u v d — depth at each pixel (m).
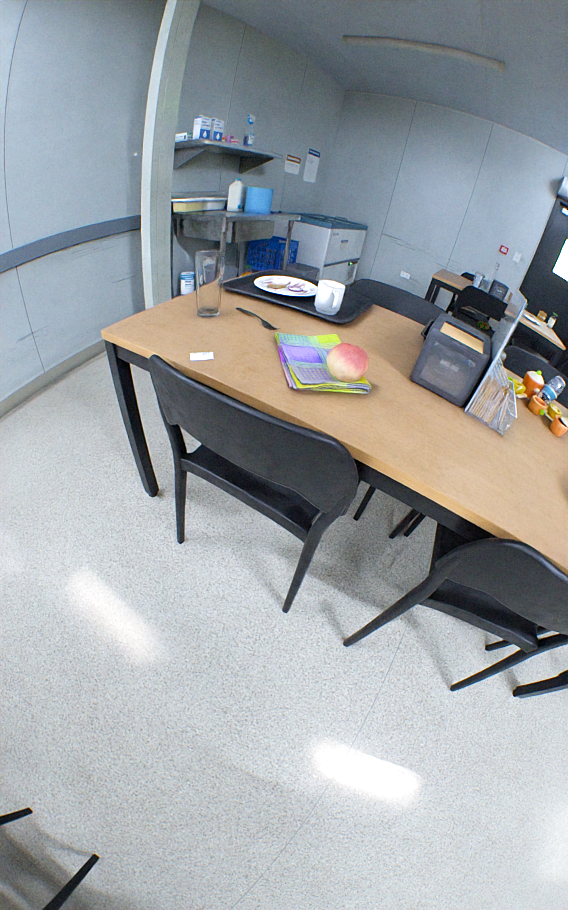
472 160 1.851
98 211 1.196
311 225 2.373
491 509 0.481
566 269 3.922
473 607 0.647
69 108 0.549
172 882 0.328
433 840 0.485
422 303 1.087
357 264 3.336
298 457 0.490
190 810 0.538
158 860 0.382
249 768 0.667
